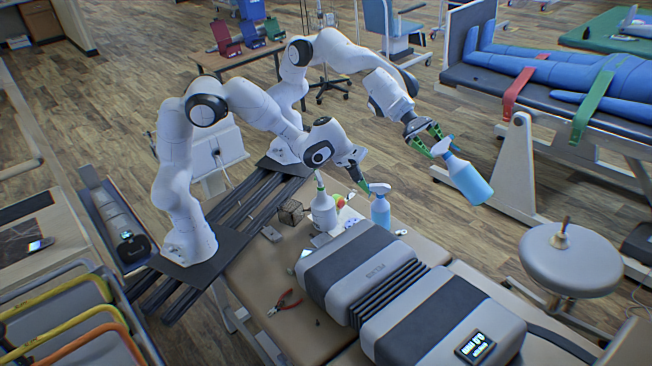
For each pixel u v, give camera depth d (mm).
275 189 1991
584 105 2186
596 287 1657
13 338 1326
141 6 8905
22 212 2299
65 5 6045
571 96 2264
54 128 4536
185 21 7564
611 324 2100
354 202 1859
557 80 2381
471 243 2627
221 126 2146
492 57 2680
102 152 4009
